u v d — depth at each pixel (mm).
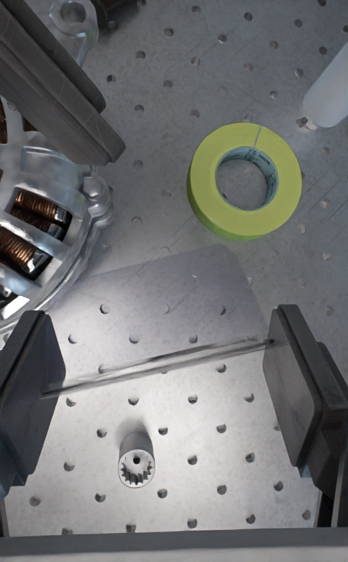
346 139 451
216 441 399
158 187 412
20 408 84
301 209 435
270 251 425
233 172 426
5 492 80
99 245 397
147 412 390
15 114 204
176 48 428
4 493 80
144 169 411
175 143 419
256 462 403
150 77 421
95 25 262
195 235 414
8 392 79
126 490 381
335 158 447
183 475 391
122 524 378
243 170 428
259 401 409
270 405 411
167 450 390
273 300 421
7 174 201
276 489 408
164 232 409
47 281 235
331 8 463
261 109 438
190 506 389
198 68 430
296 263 429
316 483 81
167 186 413
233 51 438
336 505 61
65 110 73
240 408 405
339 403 74
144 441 364
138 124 414
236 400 406
